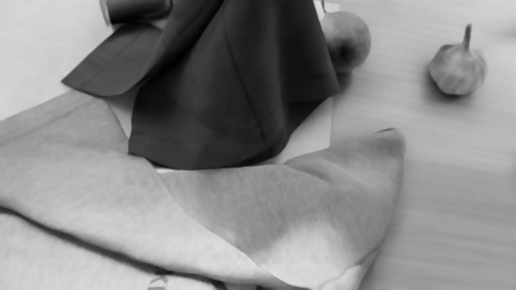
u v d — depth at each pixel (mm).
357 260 302
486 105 431
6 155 339
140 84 403
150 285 293
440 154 390
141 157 349
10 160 333
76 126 367
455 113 420
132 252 297
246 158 342
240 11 290
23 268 296
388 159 360
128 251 297
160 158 354
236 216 307
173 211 324
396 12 503
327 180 331
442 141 399
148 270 303
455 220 352
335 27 389
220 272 279
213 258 283
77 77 397
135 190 327
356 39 387
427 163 383
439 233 344
